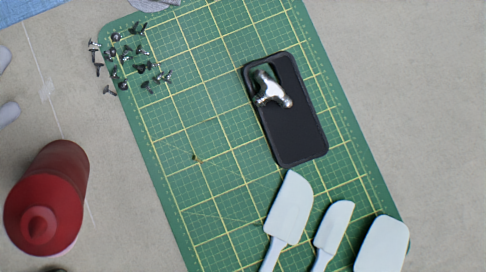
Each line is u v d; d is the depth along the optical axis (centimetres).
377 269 58.4
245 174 61.3
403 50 63.2
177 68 63.0
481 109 62.2
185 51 63.2
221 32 63.4
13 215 42.5
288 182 60.1
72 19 64.2
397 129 62.0
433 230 60.5
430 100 62.4
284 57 61.8
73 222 42.7
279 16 63.6
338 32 63.6
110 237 60.9
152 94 62.6
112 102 62.8
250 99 62.4
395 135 62.0
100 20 64.1
